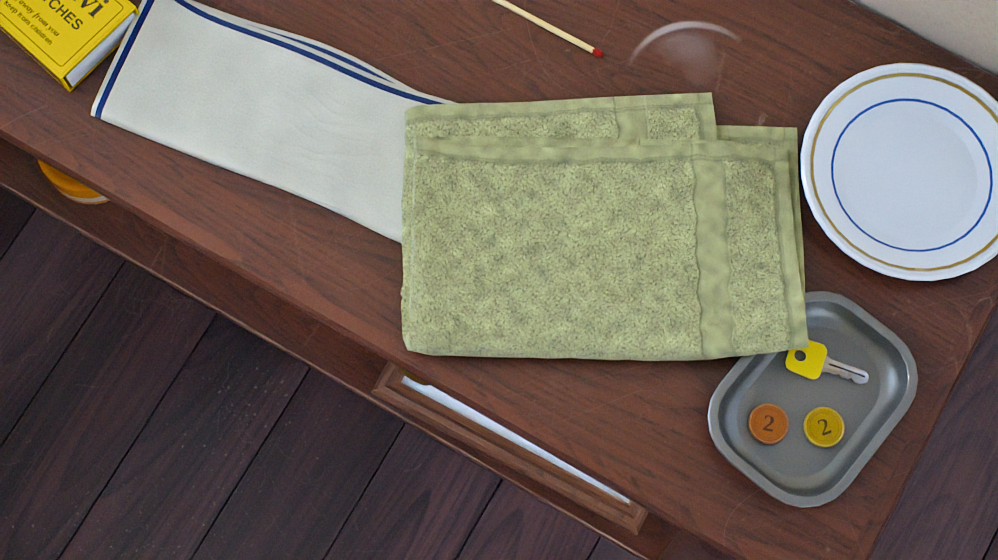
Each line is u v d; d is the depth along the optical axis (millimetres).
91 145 953
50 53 946
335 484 1697
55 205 1572
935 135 954
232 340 1740
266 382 1728
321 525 1685
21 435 1709
